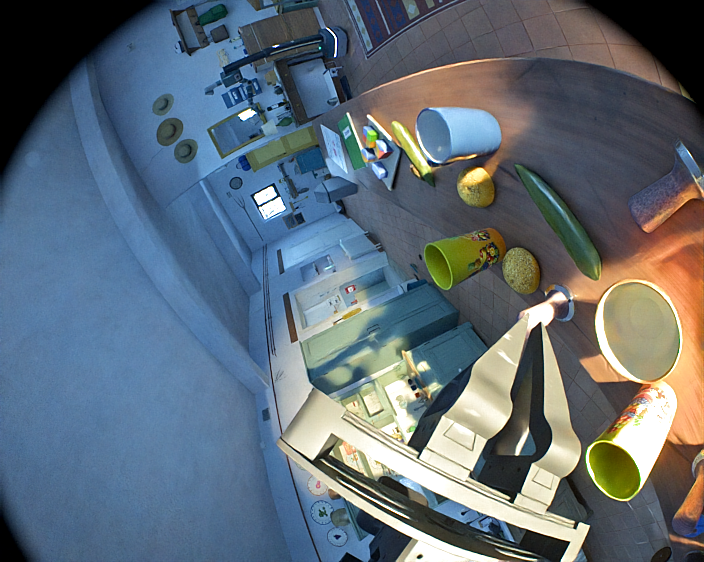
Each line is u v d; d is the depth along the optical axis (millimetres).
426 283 3052
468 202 308
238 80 1061
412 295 2994
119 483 697
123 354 1182
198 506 1269
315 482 2370
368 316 2954
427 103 251
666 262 77
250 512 1818
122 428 940
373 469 2324
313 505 2199
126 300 1332
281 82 1403
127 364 1201
